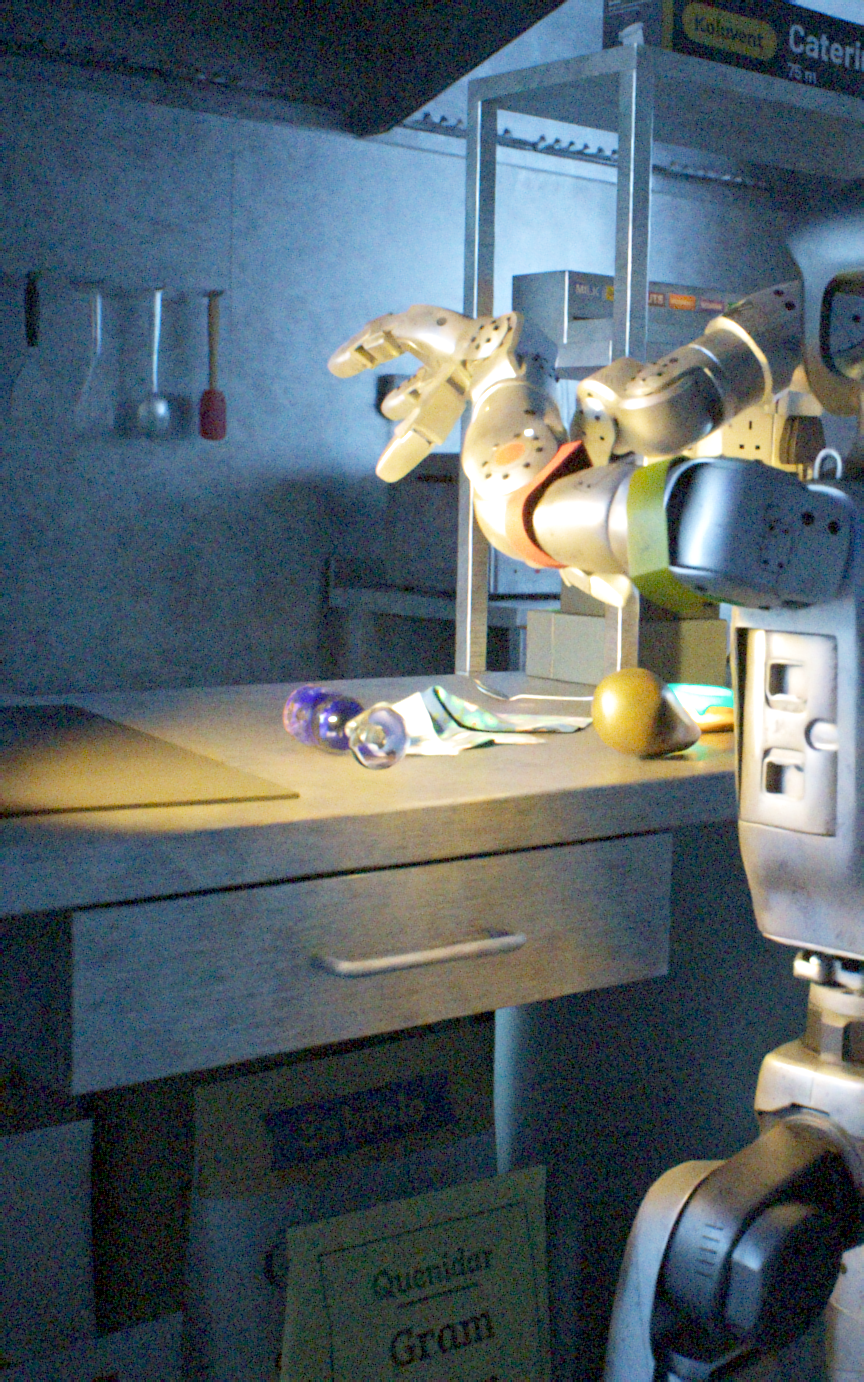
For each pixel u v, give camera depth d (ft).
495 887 4.277
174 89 11.350
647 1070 6.237
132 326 11.422
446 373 4.612
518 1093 6.742
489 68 12.916
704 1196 3.705
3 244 10.844
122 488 11.458
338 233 12.353
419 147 12.596
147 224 11.437
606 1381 3.844
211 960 3.794
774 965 5.798
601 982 4.520
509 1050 6.772
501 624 11.116
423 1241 5.193
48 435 11.114
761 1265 3.586
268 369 12.078
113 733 4.947
